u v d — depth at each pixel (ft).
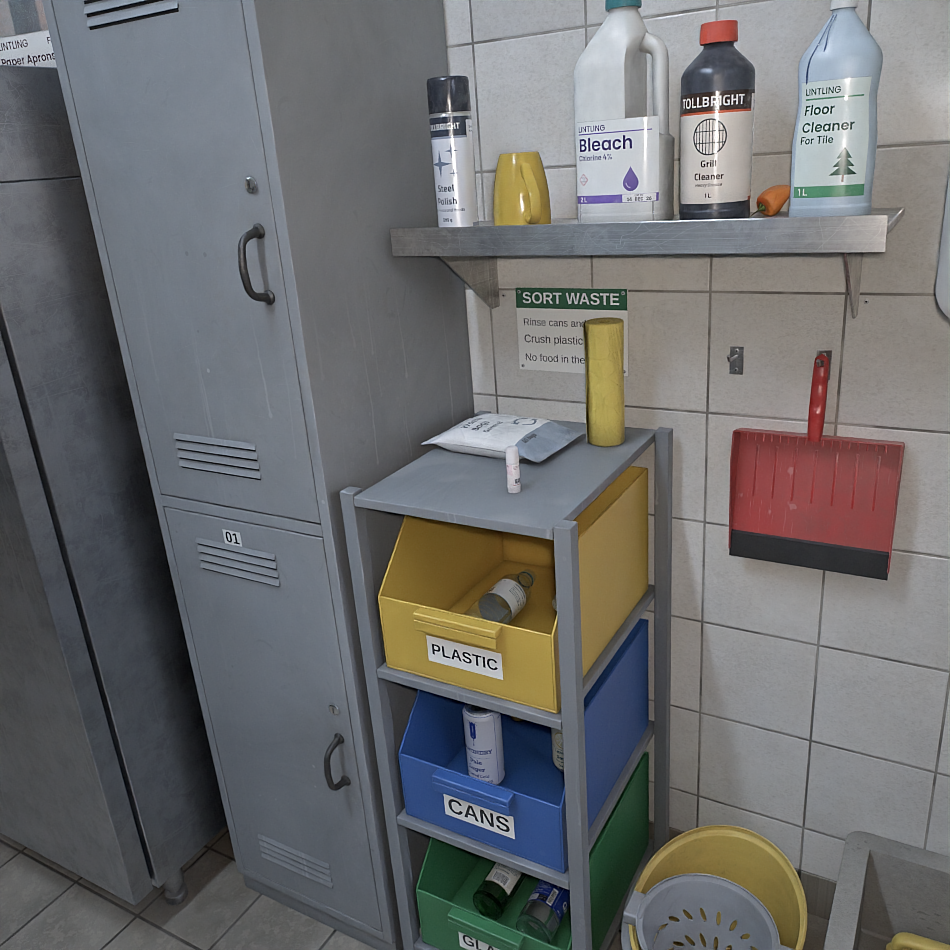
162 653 5.245
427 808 4.662
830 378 4.214
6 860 6.291
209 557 4.761
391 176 4.296
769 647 4.888
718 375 4.489
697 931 4.565
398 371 4.546
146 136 3.911
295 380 3.974
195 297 4.113
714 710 5.222
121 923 5.684
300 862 5.364
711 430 4.612
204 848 6.263
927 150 3.689
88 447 4.628
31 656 4.838
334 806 4.993
